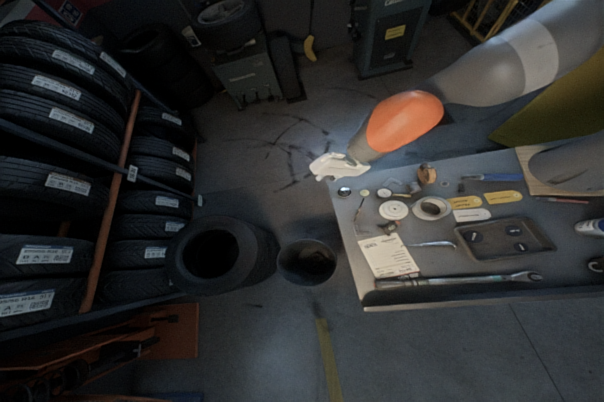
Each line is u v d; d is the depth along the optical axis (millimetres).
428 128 398
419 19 1738
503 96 336
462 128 1780
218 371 1440
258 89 2231
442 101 432
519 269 628
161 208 1446
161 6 2019
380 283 663
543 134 1395
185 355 1499
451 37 2232
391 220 766
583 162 596
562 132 1315
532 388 1098
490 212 707
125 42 2066
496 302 548
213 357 1482
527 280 592
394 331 1320
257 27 1747
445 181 775
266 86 2204
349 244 764
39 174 840
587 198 664
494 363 1166
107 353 1234
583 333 1139
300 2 2105
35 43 1047
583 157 592
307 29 2359
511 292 595
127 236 1271
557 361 1118
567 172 636
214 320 1582
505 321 1227
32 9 1520
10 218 1058
